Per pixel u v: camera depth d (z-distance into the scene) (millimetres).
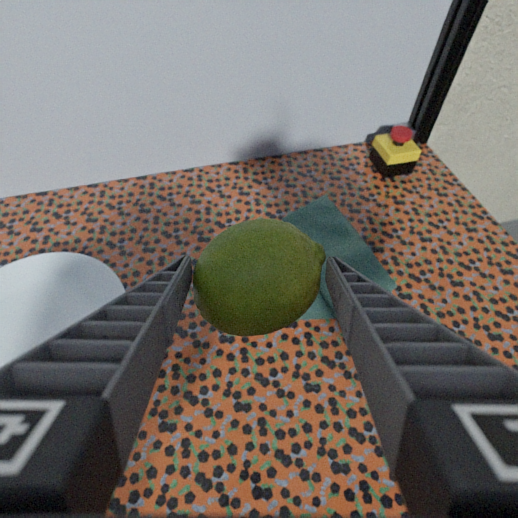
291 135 748
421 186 721
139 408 110
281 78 652
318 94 694
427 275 588
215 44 581
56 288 552
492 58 846
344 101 720
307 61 641
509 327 532
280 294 165
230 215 664
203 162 742
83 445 76
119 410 94
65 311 528
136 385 108
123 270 586
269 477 412
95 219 654
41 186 688
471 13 622
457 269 596
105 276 553
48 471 69
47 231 635
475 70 858
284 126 728
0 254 603
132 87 598
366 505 397
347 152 785
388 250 619
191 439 435
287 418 451
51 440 76
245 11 558
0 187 668
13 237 626
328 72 666
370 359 116
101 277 554
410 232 645
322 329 527
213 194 698
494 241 634
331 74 670
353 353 138
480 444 75
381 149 717
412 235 640
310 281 172
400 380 93
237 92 650
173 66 590
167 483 407
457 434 77
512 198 1298
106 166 692
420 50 681
